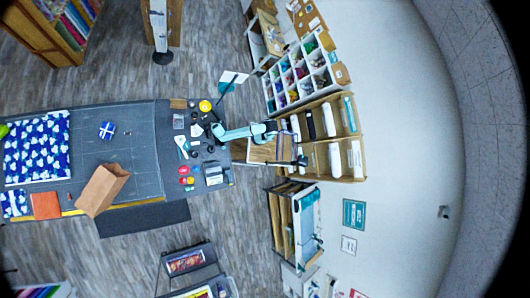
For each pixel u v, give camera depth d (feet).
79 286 2.109
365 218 4.528
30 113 1.170
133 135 2.812
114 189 2.023
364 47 3.801
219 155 4.054
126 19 4.563
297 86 6.337
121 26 4.449
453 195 1.714
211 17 7.683
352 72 4.572
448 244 1.535
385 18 2.701
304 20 5.863
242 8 9.524
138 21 4.970
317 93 5.524
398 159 3.429
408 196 3.044
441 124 2.067
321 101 5.526
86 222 3.170
